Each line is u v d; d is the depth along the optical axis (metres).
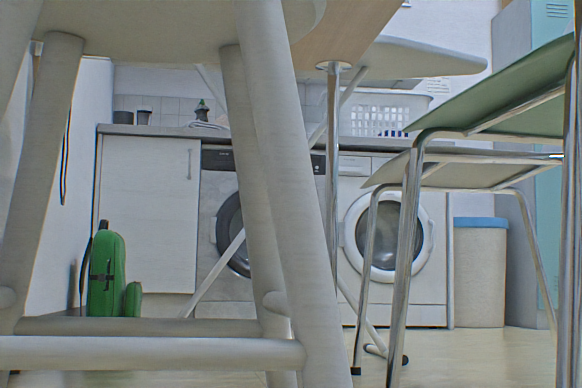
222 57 0.673
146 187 3.304
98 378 1.473
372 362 1.892
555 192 3.693
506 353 2.237
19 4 0.477
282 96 0.484
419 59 2.073
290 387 0.691
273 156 0.474
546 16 3.818
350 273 3.426
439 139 4.175
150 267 3.260
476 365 1.870
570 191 0.634
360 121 3.946
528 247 3.724
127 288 2.711
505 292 3.971
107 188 3.277
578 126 0.587
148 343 0.430
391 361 1.016
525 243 3.759
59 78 0.644
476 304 3.656
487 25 4.316
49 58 0.642
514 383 1.528
